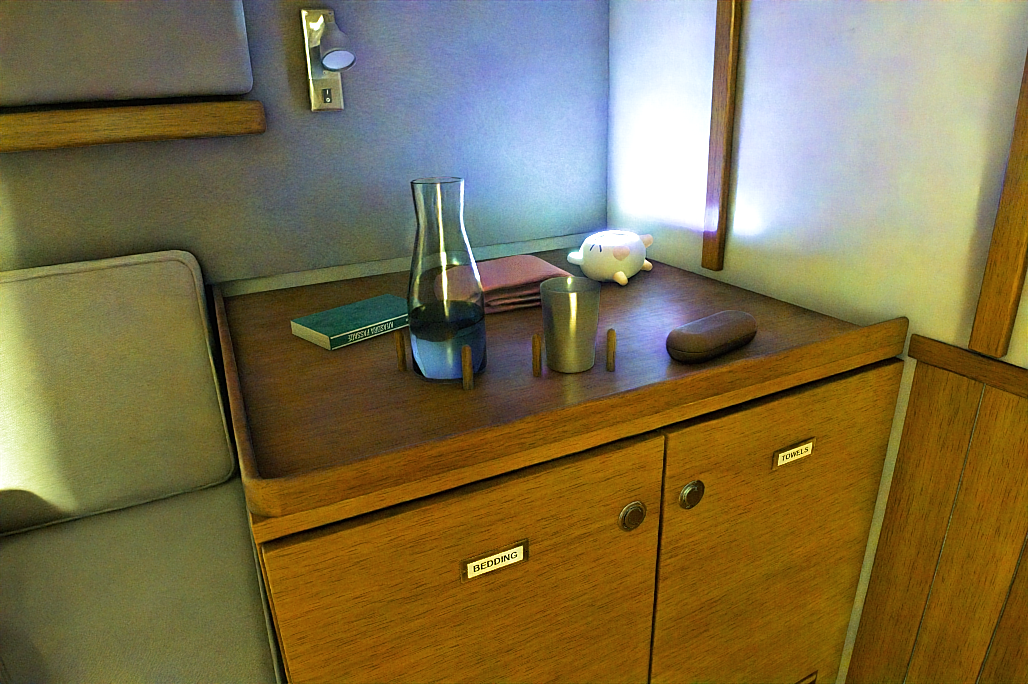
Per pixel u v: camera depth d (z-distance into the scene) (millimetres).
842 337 790
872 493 921
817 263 963
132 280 981
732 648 877
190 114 982
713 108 1070
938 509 847
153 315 1003
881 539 938
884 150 832
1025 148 663
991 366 750
